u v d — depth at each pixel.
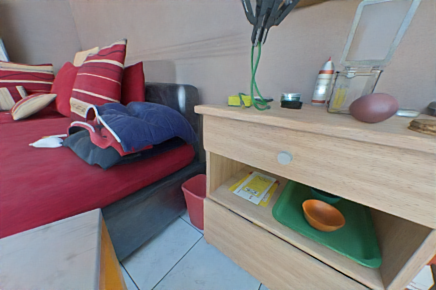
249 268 0.579
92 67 0.814
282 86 0.724
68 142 0.590
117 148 0.486
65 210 0.433
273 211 0.515
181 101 0.875
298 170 0.365
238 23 0.760
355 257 0.383
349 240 0.454
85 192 0.467
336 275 0.387
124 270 0.632
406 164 0.256
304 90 0.676
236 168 0.778
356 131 0.266
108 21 1.456
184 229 0.819
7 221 0.364
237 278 0.619
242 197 0.618
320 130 0.298
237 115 0.398
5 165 0.498
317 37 0.600
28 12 1.641
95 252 0.194
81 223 0.233
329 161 0.321
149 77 1.323
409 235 0.326
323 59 0.608
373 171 0.283
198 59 0.965
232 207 0.568
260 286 0.596
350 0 0.522
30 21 1.666
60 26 1.841
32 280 0.165
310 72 0.645
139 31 1.228
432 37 0.449
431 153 0.225
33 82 1.463
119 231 0.574
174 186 0.751
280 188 0.682
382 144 0.252
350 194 0.316
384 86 0.532
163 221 0.748
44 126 0.922
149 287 0.582
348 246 0.437
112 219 0.547
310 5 0.586
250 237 0.528
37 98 1.134
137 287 0.581
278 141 0.374
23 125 0.923
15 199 0.388
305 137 0.335
